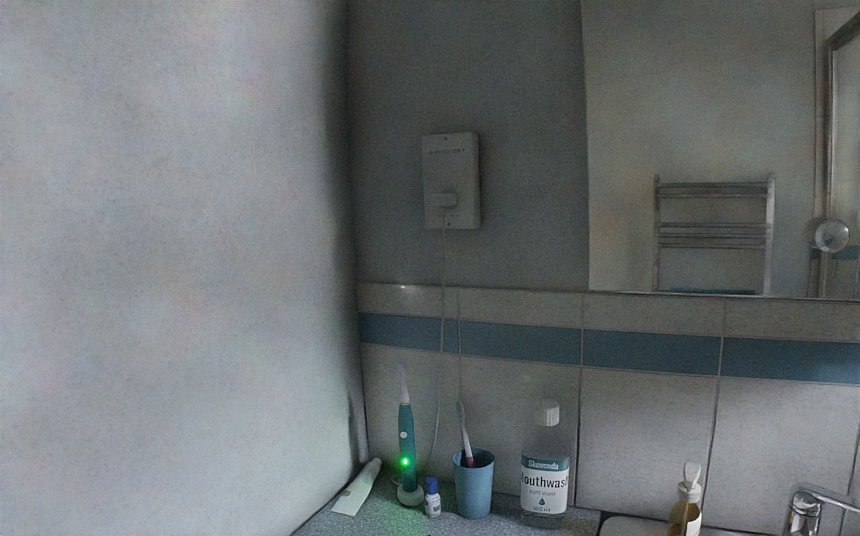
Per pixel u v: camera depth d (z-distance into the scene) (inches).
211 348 22.12
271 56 25.00
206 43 20.93
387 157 31.19
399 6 29.24
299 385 28.16
